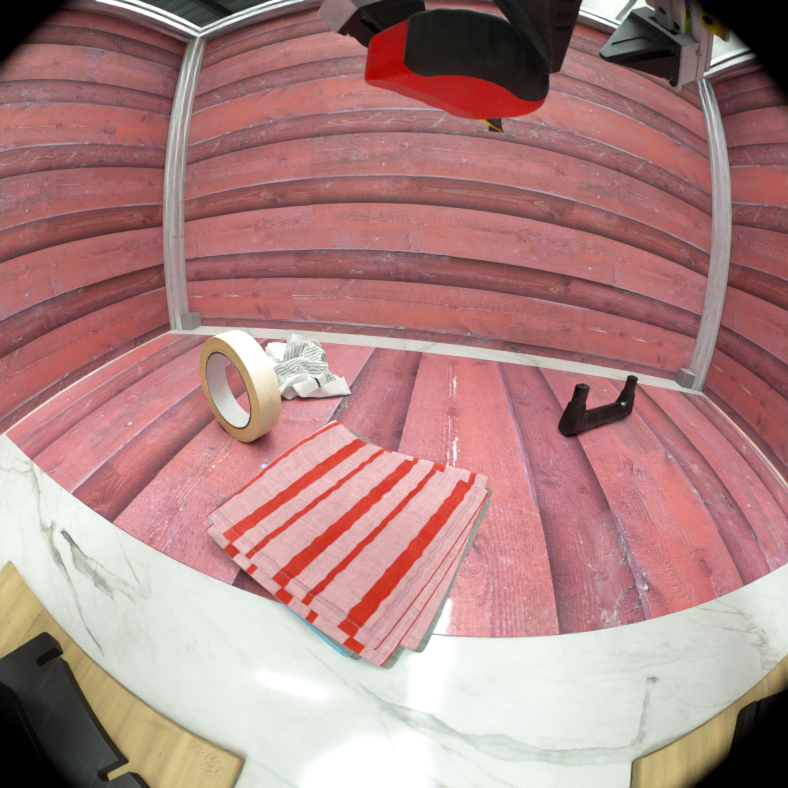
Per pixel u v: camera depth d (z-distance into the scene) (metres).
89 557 0.162
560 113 0.390
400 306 0.628
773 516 0.159
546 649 0.140
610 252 0.491
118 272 0.499
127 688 0.086
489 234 0.536
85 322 0.439
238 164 0.544
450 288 0.595
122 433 0.314
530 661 0.134
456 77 0.071
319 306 0.657
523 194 0.488
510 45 0.053
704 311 0.463
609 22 0.192
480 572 0.200
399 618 0.157
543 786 0.052
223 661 0.128
